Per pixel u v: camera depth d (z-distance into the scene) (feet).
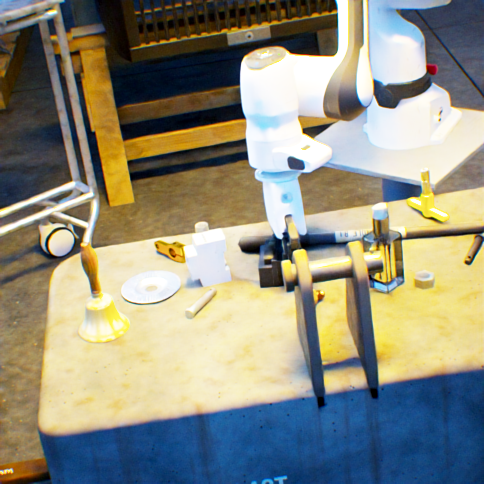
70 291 6.523
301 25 12.292
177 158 14.473
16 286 12.128
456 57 16.331
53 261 12.509
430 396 5.536
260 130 5.935
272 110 5.863
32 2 10.679
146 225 12.983
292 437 5.567
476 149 7.649
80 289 6.529
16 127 16.041
